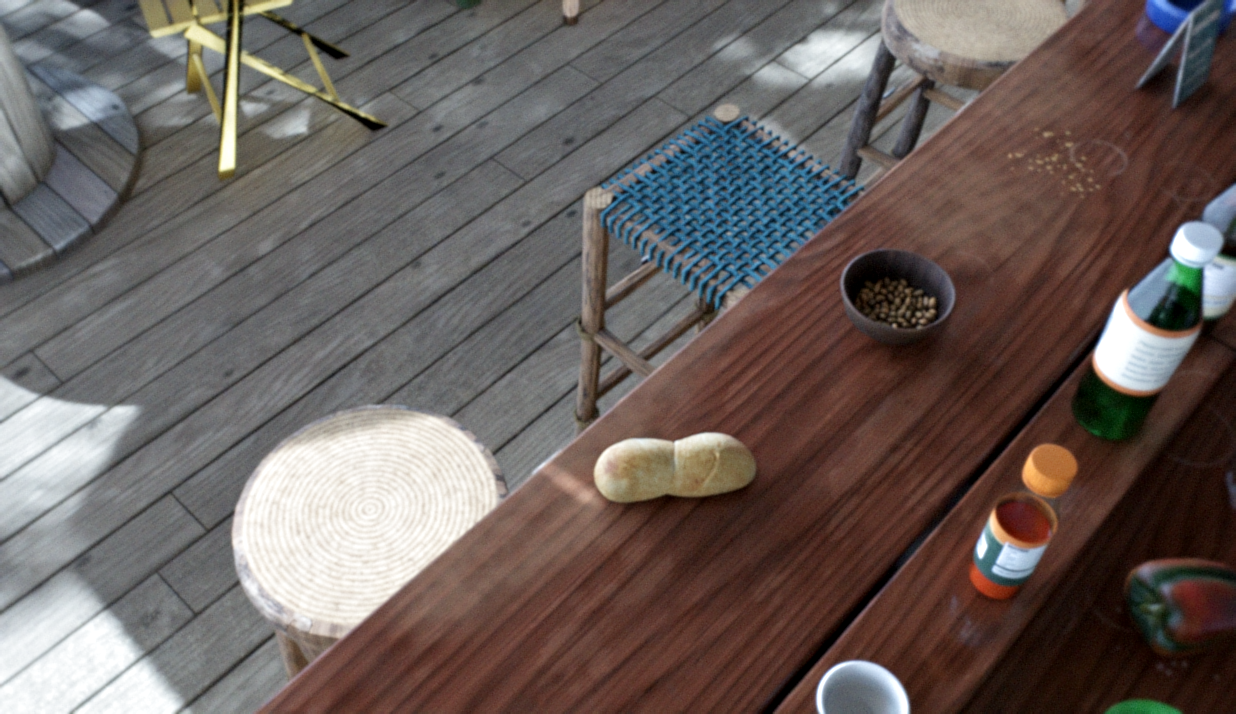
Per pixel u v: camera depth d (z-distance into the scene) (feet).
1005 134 4.385
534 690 2.978
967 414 3.543
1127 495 3.367
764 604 3.134
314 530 4.654
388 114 10.483
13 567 7.526
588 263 6.191
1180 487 3.528
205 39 9.030
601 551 3.239
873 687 2.937
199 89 10.693
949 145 4.345
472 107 10.546
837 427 3.512
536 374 8.554
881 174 8.476
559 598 3.146
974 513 3.315
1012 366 3.663
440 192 9.818
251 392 8.448
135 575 7.490
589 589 3.163
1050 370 3.652
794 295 3.859
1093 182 4.212
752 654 3.041
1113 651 3.186
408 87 10.731
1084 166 4.268
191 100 10.618
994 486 3.374
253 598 4.522
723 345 3.720
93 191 9.616
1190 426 3.674
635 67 10.920
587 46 11.135
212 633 7.226
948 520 3.300
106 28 11.357
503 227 9.546
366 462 4.865
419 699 2.963
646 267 6.740
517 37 11.226
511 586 3.169
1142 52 4.710
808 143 10.218
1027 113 4.464
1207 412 3.709
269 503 4.736
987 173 4.244
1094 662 3.166
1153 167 4.264
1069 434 3.492
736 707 2.949
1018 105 4.495
